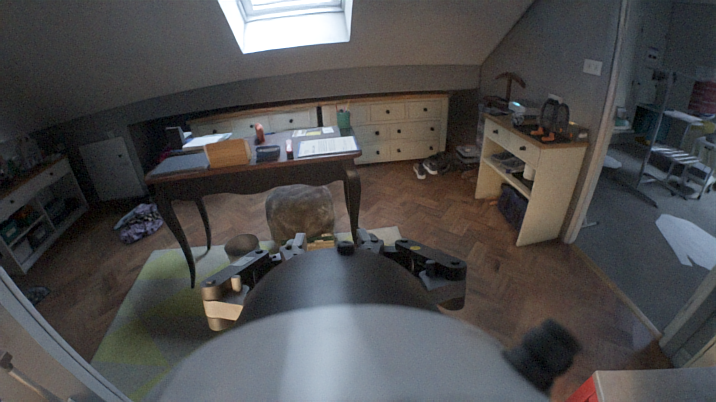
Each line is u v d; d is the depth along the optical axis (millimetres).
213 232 2296
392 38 2223
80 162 2694
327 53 2353
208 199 2802
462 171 2919
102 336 1357
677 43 2584
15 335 372
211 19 1696
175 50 1918
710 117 1899
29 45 1298
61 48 1463
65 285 1713
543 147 1496
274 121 2806
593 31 1298
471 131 3183
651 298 1280
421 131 3027
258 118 2770
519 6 1803
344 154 1367
